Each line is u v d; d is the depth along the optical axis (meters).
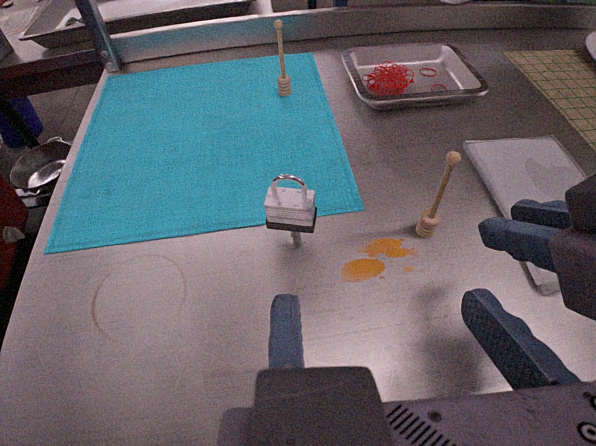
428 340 0.302
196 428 0.267
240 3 0.661
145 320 0.323
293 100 0.519
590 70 0.564
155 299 0.336
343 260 0.354
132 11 0.764
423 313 0.317
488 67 0.567
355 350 0.300
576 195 0.151
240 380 0.289
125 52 0.602
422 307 0.321
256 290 0.338
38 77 0.784
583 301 0.158
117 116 0.517
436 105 0.504
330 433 0.074
